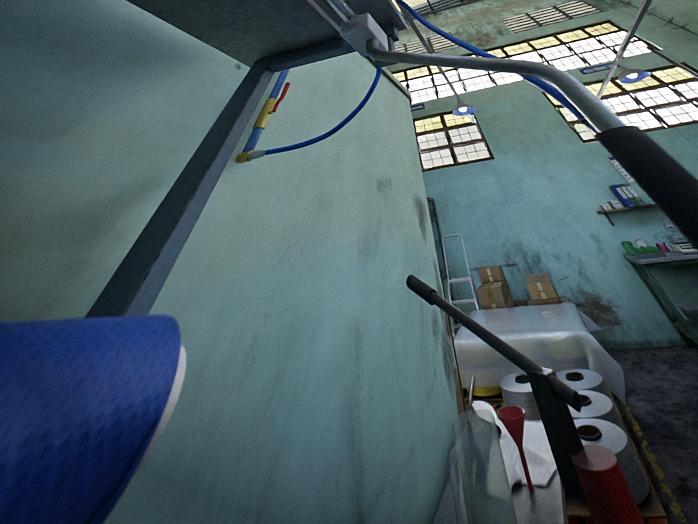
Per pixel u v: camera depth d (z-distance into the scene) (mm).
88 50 361
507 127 5150
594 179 4001
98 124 337
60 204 281
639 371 2297
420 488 533
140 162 358
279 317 432
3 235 243
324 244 590
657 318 2789
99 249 291
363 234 735
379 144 1111
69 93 325
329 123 831
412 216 1089
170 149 398
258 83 459
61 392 79
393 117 1444
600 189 3874
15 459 68
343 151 832
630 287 3019
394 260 819
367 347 570
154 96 410
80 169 305
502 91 5926
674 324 2668
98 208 304
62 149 299
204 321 345
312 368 444
